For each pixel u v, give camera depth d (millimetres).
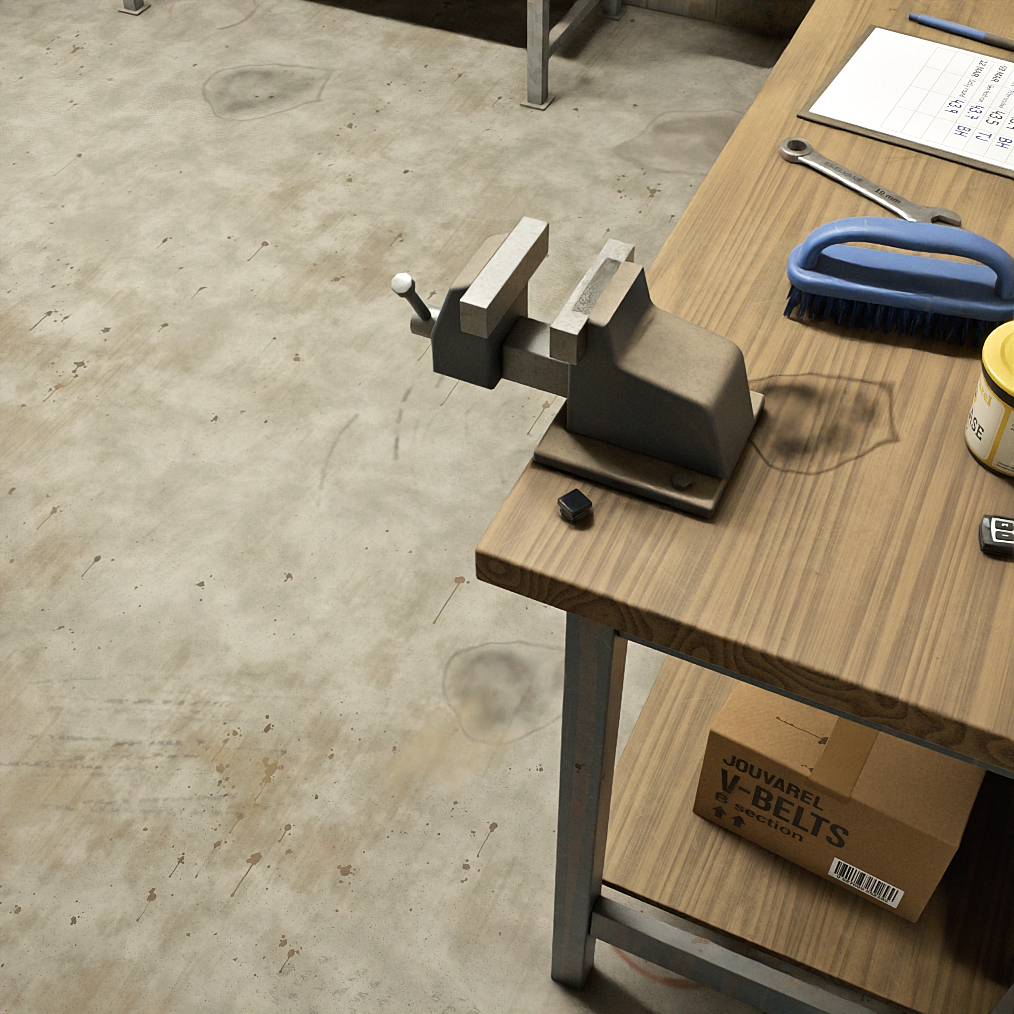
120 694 1929
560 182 2824
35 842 1765
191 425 2320
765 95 1367
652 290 1145
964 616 896
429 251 2661
